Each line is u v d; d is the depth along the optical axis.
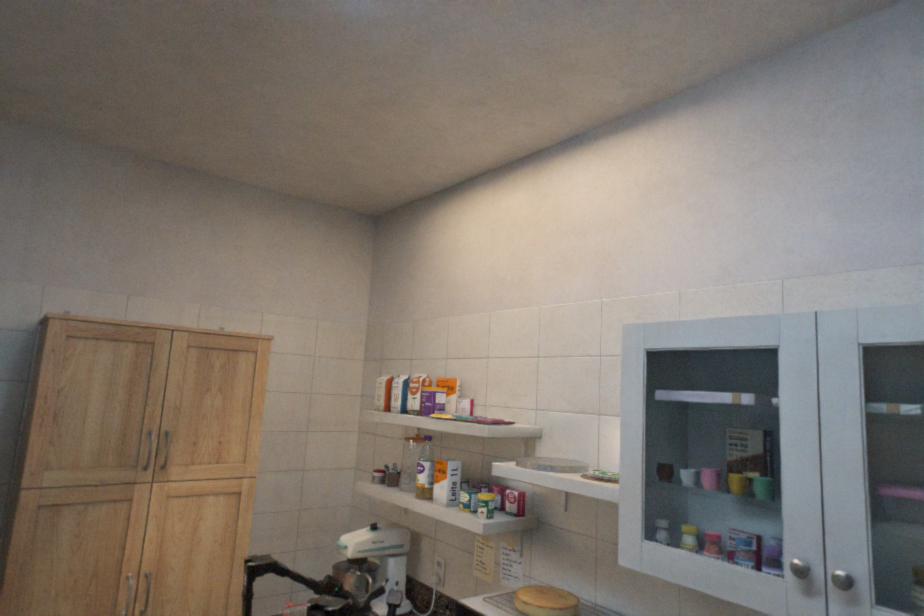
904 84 1.424
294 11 1.612
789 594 1.186
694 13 1.528
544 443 2.171
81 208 2.574
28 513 2.007
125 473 2.183
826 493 1.156
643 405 1.505
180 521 2.290
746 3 1.483
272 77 1.963
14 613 1.970
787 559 1.196
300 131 2.364
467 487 2.205
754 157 1.686
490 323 2.507
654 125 1.973
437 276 2.876
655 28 1.595
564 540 2.040
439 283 2.854
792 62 1.639
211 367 2.398
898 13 1.456
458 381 2.533
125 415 2.203
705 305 1.740
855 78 1.509
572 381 2.104
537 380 2.242
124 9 1.659
